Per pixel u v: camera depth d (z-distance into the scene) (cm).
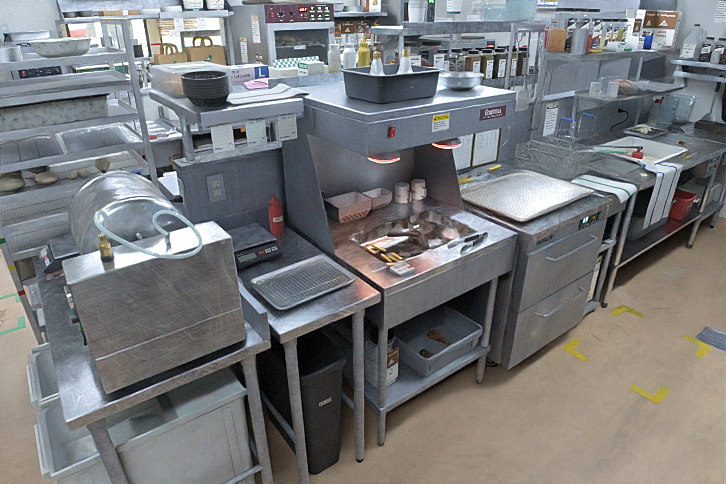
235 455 166.8
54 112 188.5
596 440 215.5
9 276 350.3
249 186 205.2
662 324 294.6
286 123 173.3
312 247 197.4
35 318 214.8
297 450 178.6
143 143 206.1
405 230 225.2
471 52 283.3
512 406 235.7
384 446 214.8
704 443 211.4
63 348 138.6
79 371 129.7
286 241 202.5
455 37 540.2
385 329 177.5
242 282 172.7
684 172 418.9
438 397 242.0
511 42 268.9
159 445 145.5
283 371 184.3
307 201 198.7
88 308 108.8
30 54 204.1
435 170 240.4
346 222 219.8
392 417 230.3
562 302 250.7
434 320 249.0
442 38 566.2
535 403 237.2
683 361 262.9
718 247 389.3
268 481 173.8
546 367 261.1
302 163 193.1
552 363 263.9
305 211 202.7
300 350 215.1
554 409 233.3
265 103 166.5
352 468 204.3
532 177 266.9
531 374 256.3
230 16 437.7
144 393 124.3
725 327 290.3
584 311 295.9
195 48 432.7
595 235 245.7
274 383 200.5
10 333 287.5
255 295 165.0
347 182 229.3
